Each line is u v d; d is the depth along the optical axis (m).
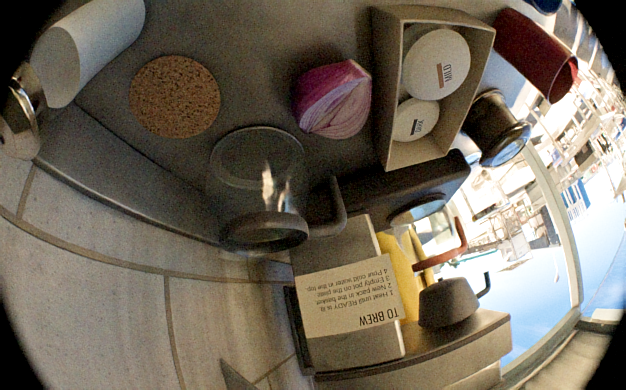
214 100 0.160
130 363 0.096
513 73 0.152
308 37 0.130
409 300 0.691
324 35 0.130
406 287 0.714
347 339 0.243
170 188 0.230
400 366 0.204
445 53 0.108
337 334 0.250
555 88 0.081
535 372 0.478
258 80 0.160
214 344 0.225
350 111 0.159
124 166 0.159
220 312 0.269
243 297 0.342
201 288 0.252
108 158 0.136
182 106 0.153
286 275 0.570
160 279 0.189
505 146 0.182
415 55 0.117
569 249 0.750
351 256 0.289
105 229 0.133
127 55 0.085
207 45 0.114
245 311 0.330
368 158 0.313
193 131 0.184
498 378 0.136
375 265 0.274
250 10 0.098
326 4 0.104
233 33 0.112
